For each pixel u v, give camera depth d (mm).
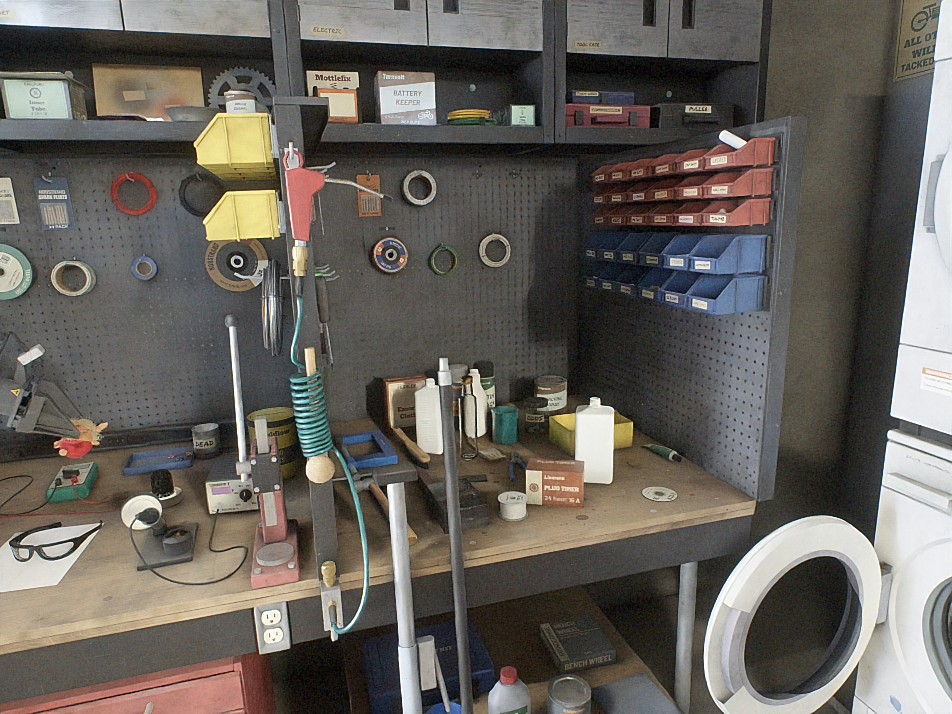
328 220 1927
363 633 1958
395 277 2023
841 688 2116
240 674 1180
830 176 2448
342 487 1553
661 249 1579
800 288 2519
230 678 1168
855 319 2635
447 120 1959
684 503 1418
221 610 1120
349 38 1557
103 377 1838
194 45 1620
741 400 1443
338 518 1392
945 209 1315
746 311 1325
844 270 2564
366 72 1863
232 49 1666
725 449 1514
